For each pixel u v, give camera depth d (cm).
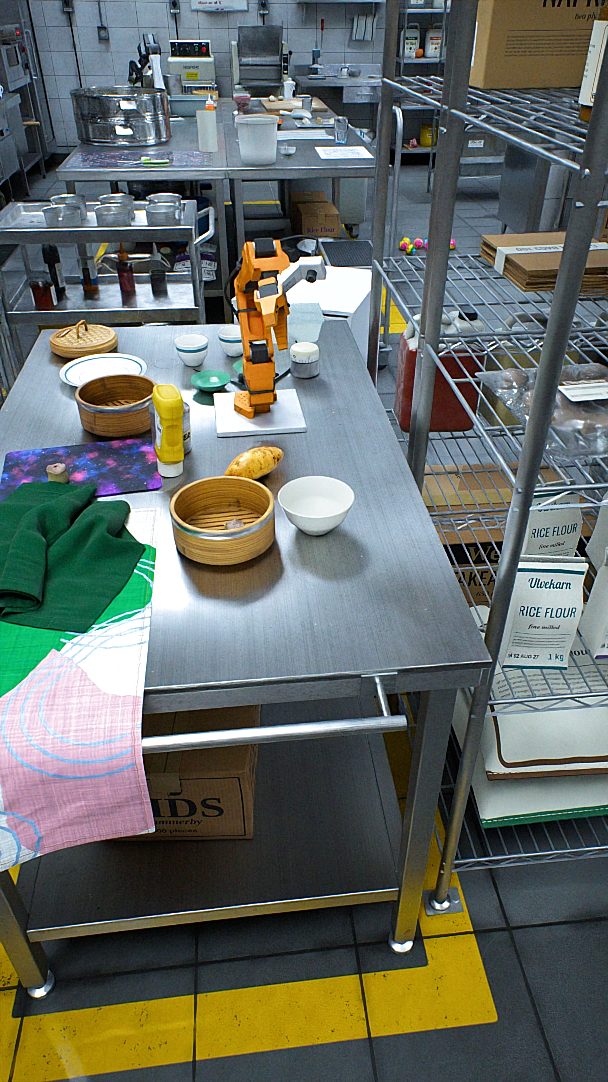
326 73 775.7
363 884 125.3
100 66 753.1
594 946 138.7
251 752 127.8
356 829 133.5
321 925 141.4
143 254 416.0
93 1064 123.4
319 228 449.1
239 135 354.4
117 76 759.5
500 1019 128.8
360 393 148.9
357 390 150.0
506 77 121.6
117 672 86.1
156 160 359.0
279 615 94.5
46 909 121.9
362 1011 129.6
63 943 138.8
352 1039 126.2
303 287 276.6
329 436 133.9
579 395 94.0
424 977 134.1
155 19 735.6
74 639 90.6
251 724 127.8
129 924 121.3
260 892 124.1
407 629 92.4
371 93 731.5
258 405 135.6
